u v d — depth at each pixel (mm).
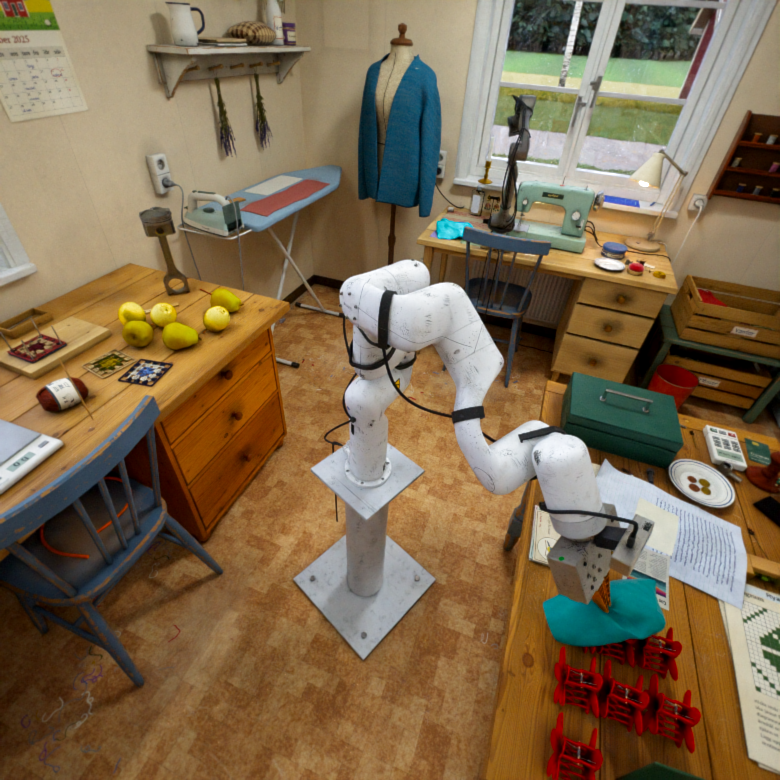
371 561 1348
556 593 775
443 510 1807
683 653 708
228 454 1592
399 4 2125
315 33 2328
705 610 764
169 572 1545
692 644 721
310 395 2320
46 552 1120
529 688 659
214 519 1629
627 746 610
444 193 2589
